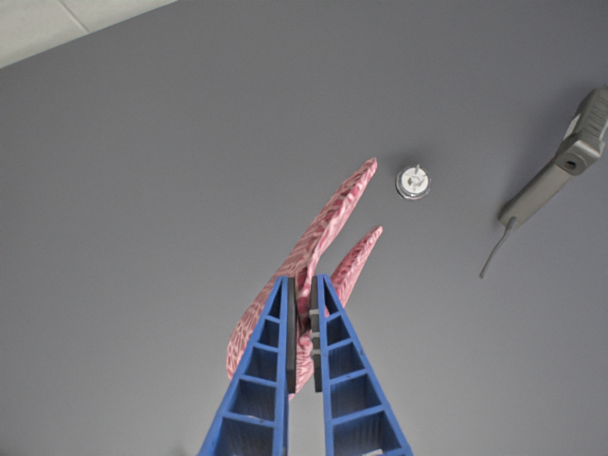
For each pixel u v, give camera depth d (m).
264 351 0.107
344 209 0.136
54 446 0.568
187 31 0.645
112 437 0.565
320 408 0.556
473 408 0.545
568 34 0.611
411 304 0.569
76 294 0.596
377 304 0.571
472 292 0.566
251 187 0.604
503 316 0.560
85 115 0.634
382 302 0.571
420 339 0.561
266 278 0.584
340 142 0.606
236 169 0.609
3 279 0.605
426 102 0.608
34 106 0.641
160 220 0.605
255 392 0.100
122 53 0.646
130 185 0.615
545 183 0.506
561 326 0.554
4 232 0.615
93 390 0.576
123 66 0.643
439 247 0.577
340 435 0.091
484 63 0.611
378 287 0.574
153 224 0.604
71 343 0.586
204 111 0.625
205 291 0.586
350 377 0.098
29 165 0.628
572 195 0.577
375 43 0.625
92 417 0.570
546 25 0.614
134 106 0.632
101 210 0.612
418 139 0.601
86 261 0.602
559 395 0.542
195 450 0.557
